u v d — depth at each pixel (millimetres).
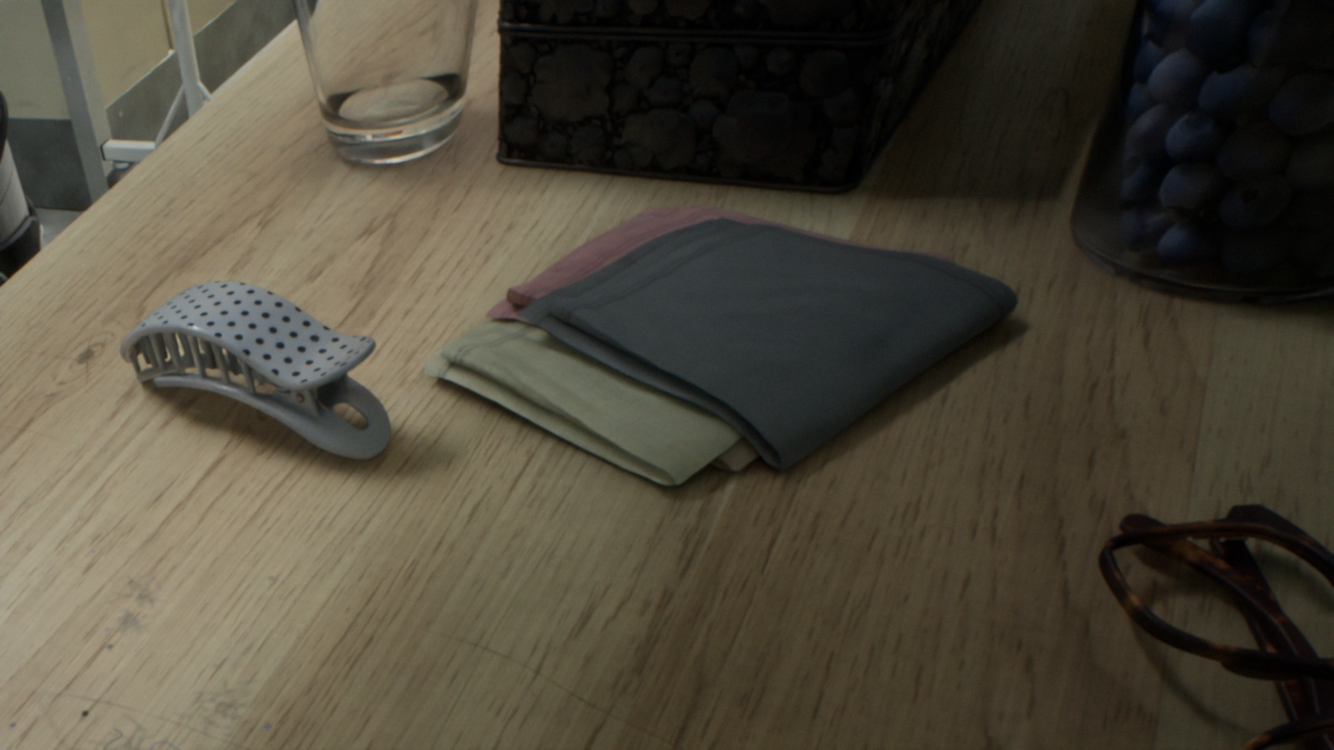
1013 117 456
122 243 543
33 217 728
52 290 527
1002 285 371
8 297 531
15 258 708
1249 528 286
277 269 497
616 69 462
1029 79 472
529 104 491
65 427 450
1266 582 286
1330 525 298
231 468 410
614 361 381
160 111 2542
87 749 336
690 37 437
